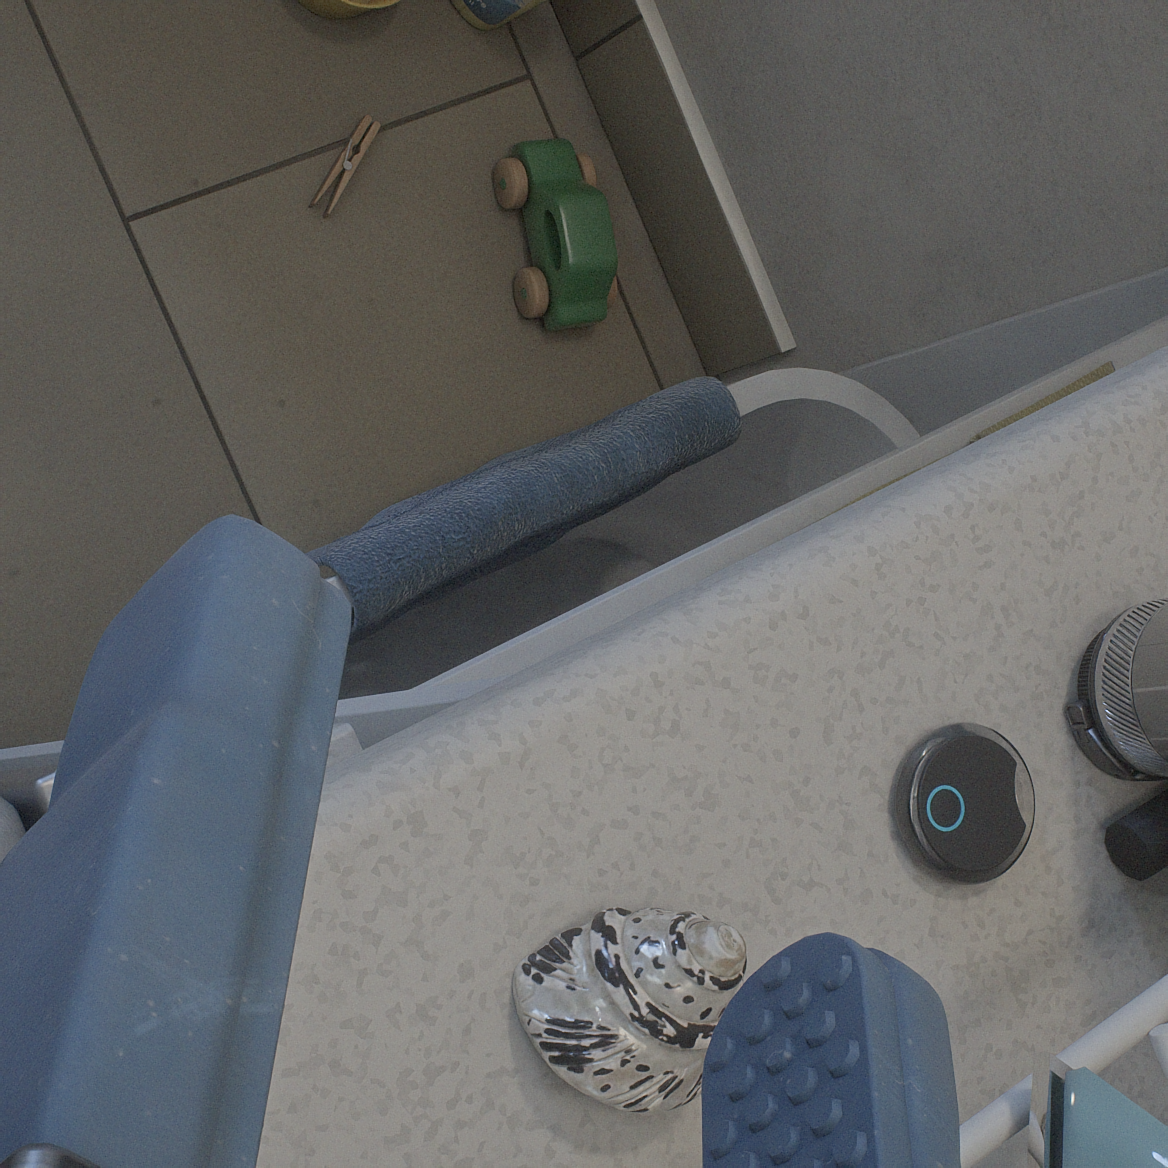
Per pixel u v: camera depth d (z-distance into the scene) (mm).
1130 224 1206
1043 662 557
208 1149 115
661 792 505
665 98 1484
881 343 1419
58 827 136
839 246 1415
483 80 1520
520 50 1537
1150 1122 426
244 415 1420
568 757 495
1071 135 1215
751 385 1297
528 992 479
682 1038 472
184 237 1413
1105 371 1088
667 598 543
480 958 481
